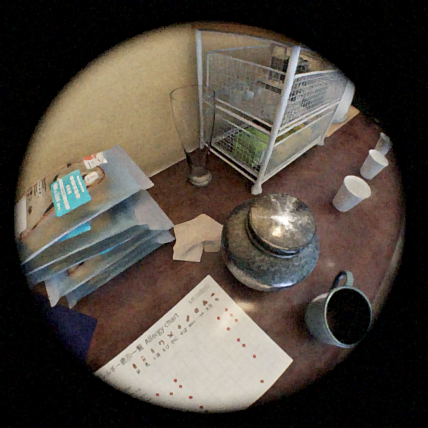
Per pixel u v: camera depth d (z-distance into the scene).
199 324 0.289
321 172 0.490
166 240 0.331
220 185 0.463
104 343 0.268
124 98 0.325
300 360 0.253
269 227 0.200
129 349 0.265
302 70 0.394
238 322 0.290
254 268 0.213
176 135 0.478
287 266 0.207
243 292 0.318
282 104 0.259
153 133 0.427
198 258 0.347
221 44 0.365
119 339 0.274
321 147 0.558
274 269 0.207
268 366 0.250
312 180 0.472
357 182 0.384
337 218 0.403
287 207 0.215
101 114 0.316
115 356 0.258
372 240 0.368
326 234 0.380
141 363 0.254
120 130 0.366
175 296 0.315
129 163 0.271
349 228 0.387
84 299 0.308
